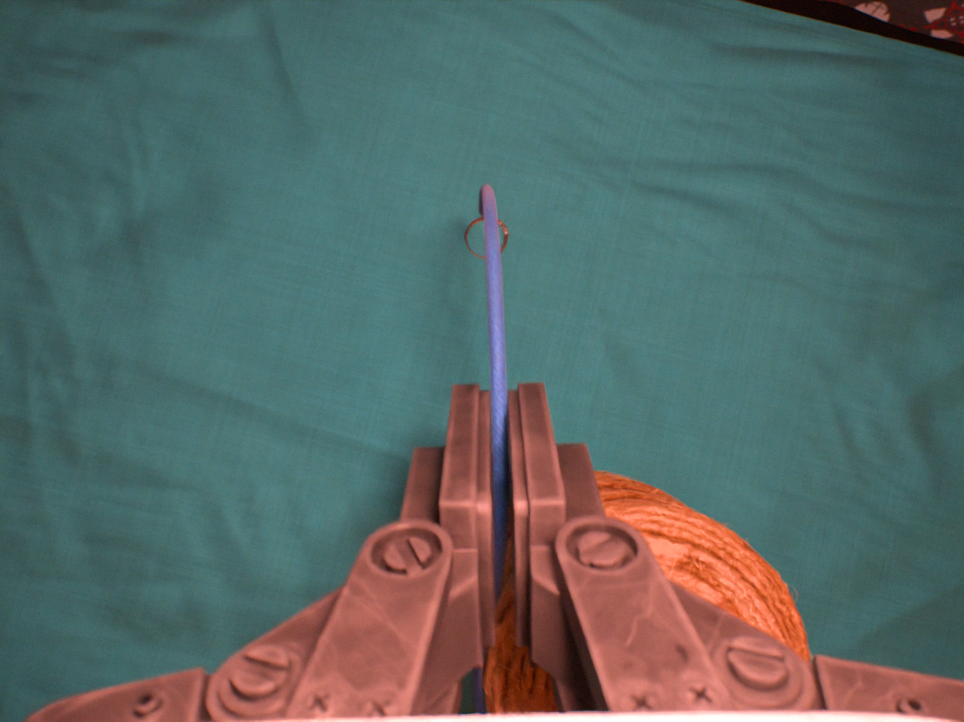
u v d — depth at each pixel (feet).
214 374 0.987
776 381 1.000
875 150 1.034
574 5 1.047
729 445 0.990
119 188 1.010
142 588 0.959
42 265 0.997
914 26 1.042
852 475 0.989
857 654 0.966
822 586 0.974
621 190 1.022
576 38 1.042
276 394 0.986
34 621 0.952
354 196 1.014
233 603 0.959
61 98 1.021
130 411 0.981
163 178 1.012
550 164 1.024
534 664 0.329
